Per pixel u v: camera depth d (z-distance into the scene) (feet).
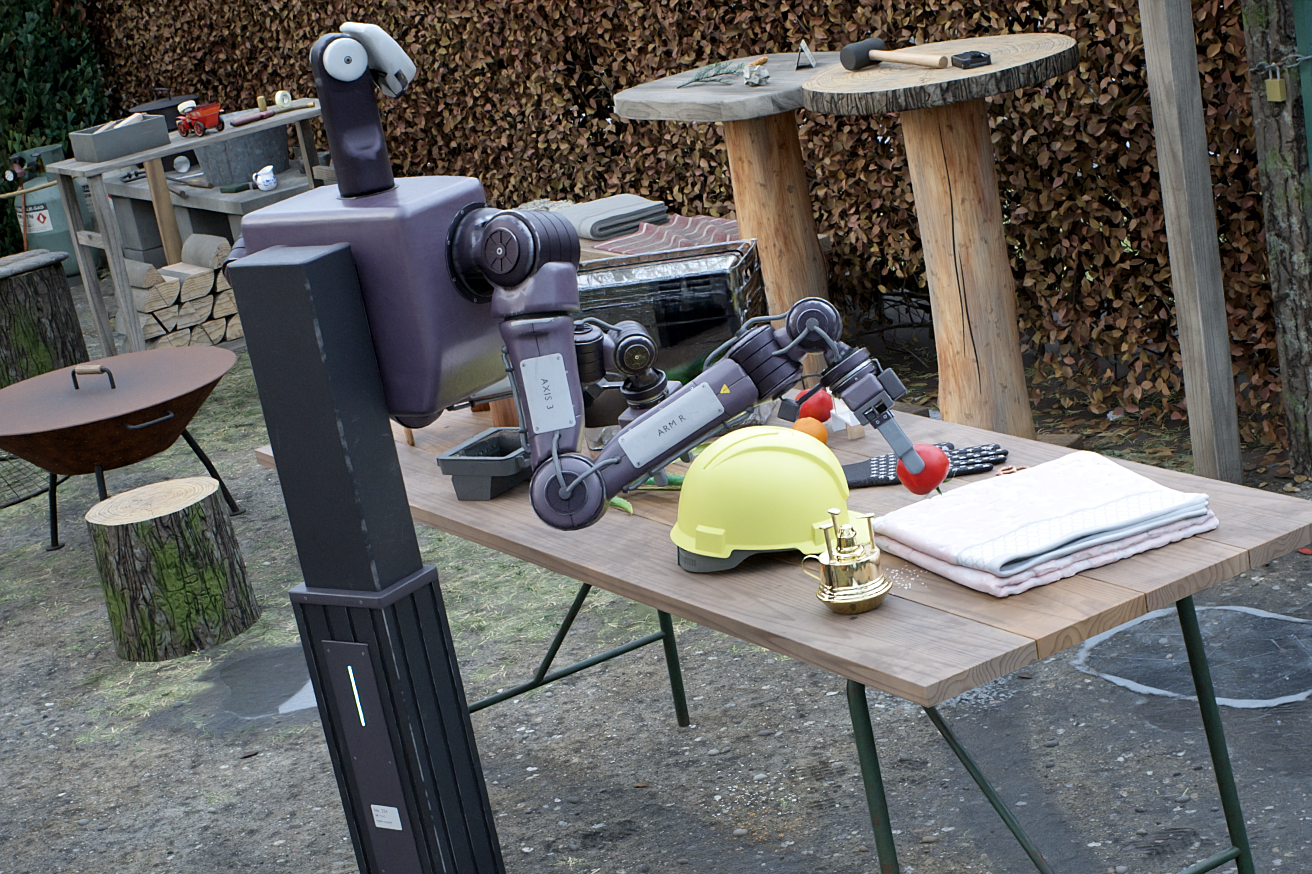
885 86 17.981
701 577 11.551
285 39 32.724
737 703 16.838
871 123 22.415
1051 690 16.123
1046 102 20.364
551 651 15.376
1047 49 18.325
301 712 18.119
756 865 14.493
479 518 13.023
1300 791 14.162
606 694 17.406
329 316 10.108
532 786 16.130
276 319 10.166
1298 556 17.577
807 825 14.876
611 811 15.553
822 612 10.850
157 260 33.247
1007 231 21.463
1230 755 14.761
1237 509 11.160
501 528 12.793
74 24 37.471
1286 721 15.065
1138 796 14.466
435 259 10.203
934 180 18.705
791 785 15.449
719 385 10.172
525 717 17.268
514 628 19.003
